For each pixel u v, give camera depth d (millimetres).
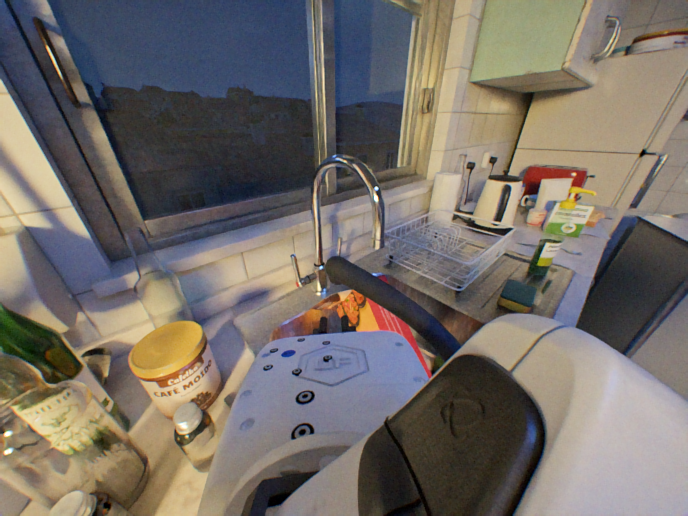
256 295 647
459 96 989
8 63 332
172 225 537
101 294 424
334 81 671
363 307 492
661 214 1578
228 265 588
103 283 420
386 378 112
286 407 98
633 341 1120
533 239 936
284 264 701
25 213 351
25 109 352
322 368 124
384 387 106
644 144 1172
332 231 783
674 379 1121
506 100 1304
